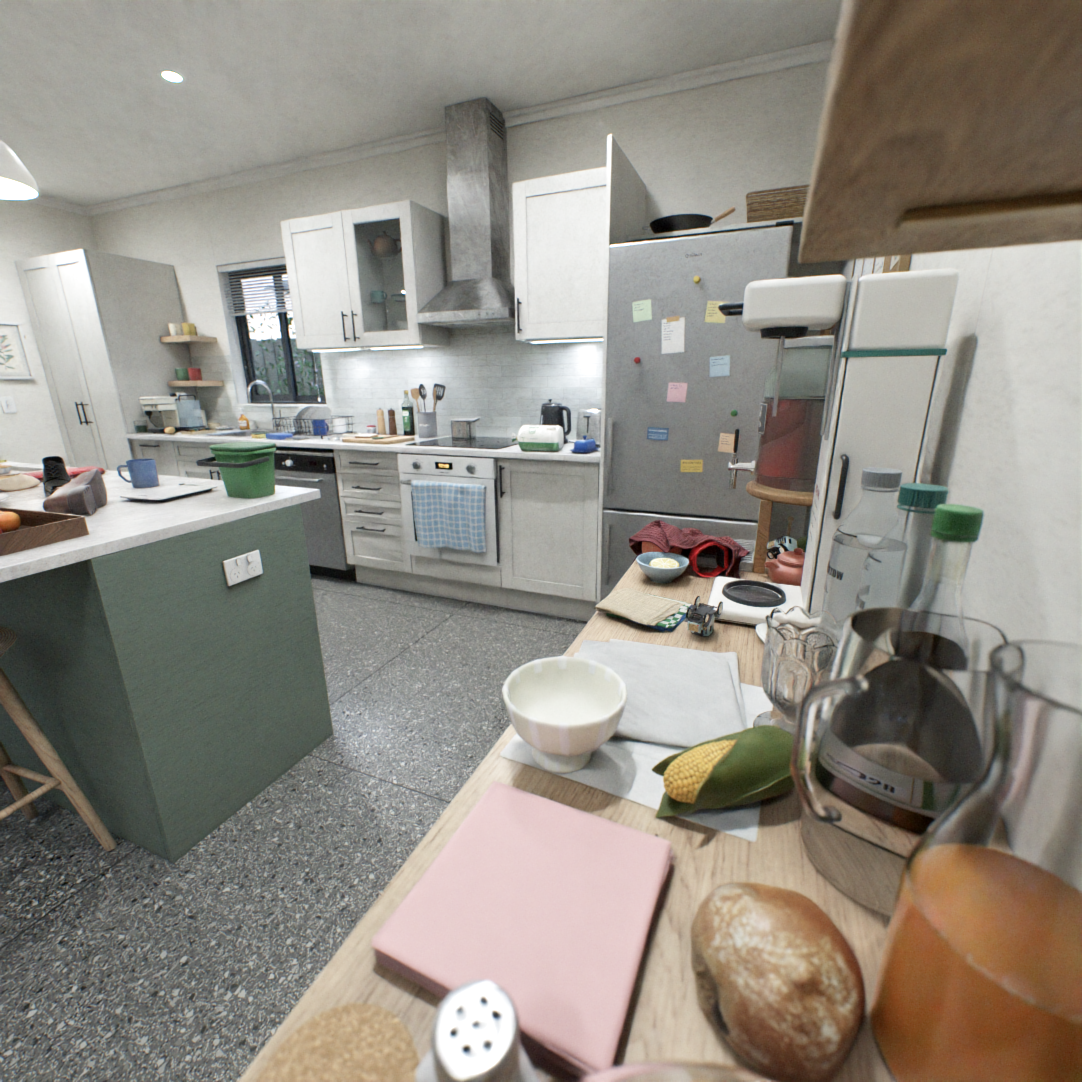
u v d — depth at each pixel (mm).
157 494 1639
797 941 308
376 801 1652
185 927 1275
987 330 623
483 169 2711
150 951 1222
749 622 826
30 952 1223
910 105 167
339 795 1677
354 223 2971
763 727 500
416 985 344
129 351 3815
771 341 2001
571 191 2490
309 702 1843
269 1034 1064
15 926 1282
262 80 2455
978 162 212
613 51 2266
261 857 1461
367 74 2416
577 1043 299
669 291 2092
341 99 2627
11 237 3815
